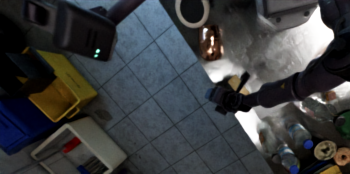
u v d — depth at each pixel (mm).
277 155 681
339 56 299
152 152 1880
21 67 1224
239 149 1833
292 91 391
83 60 1575
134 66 1579
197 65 1558
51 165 1717
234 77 828
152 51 1530
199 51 745
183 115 1724
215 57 734
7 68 1299
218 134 1782
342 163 938
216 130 1767
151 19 1445
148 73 1596
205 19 676
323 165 920
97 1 1413
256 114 883
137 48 1525
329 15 346
